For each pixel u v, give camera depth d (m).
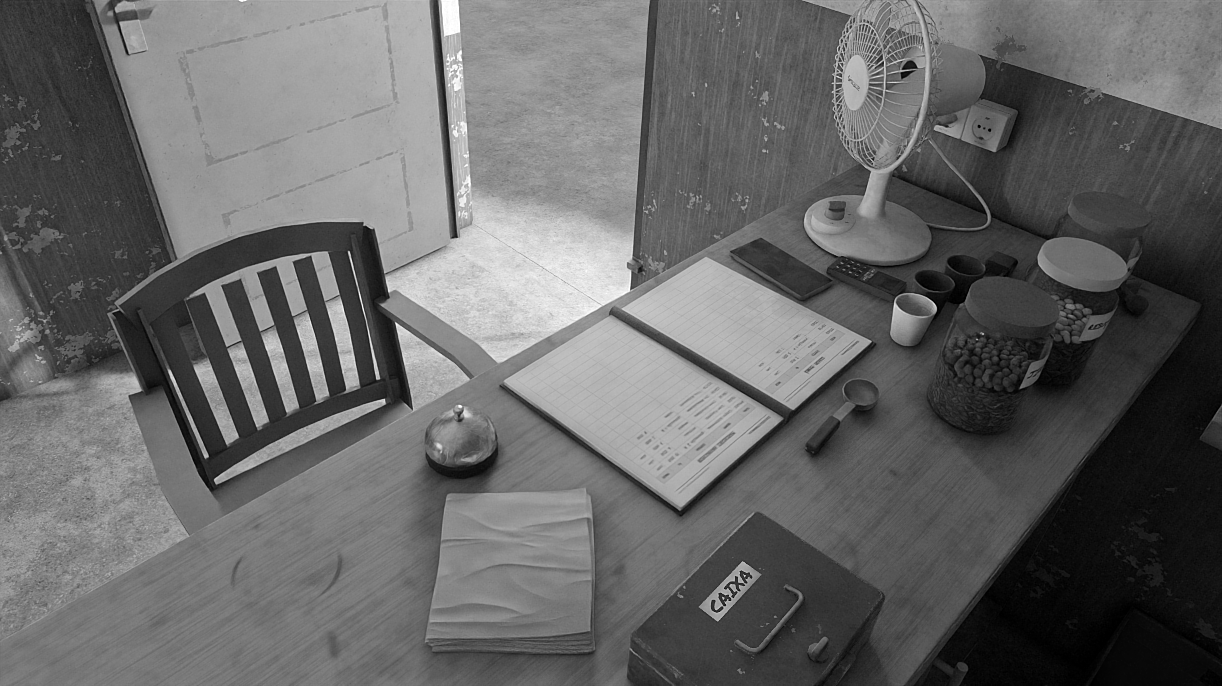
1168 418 1.466
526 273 2.896
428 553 0.900
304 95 2.316
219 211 2.291
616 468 1.003
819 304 1.282
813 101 1.705
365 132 2.521
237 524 0.919
